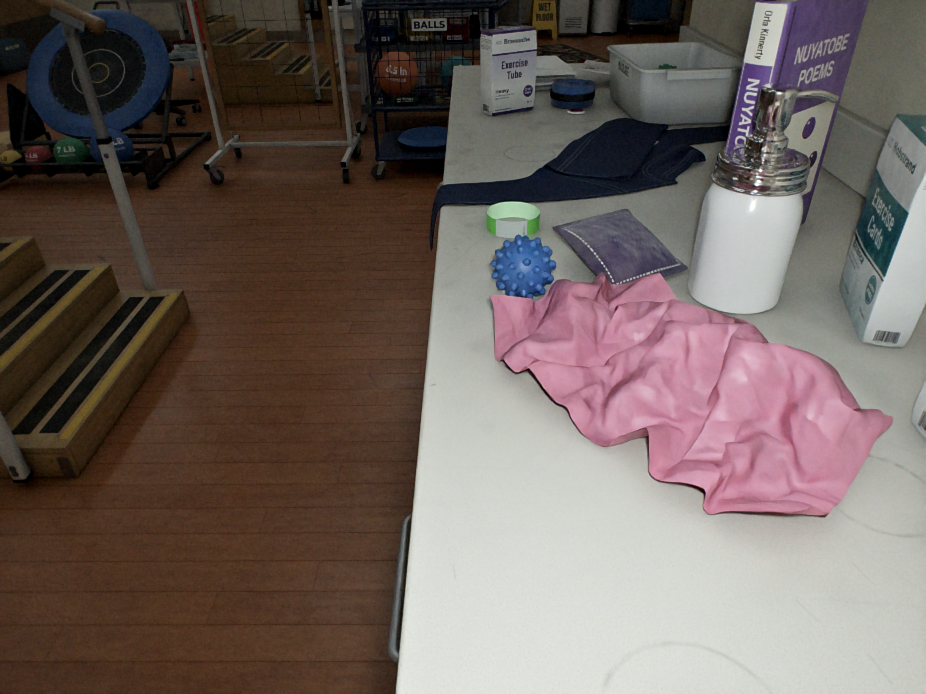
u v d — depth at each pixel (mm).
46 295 2019
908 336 523
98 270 2154
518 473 423
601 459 432
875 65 806
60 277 2117
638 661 316
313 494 1580
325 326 2222
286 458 1687
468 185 858
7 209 3186
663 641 324
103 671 1219
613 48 1209
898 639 323
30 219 3073
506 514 395
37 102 3594
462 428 461
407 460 1671
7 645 1267
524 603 344
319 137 4100
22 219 3075
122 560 1429
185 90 5291
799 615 335
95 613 1322
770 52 552
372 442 1731
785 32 541
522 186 852
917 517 386
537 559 367
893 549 368
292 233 2875
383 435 1753
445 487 414
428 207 3094
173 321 2175
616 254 624
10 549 1461
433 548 375
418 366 2015
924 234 480
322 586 1363
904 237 485
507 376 511
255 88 3342
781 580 352
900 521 384
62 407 1716
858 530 379
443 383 505
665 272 637
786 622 332
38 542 1476
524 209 764
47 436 1623
